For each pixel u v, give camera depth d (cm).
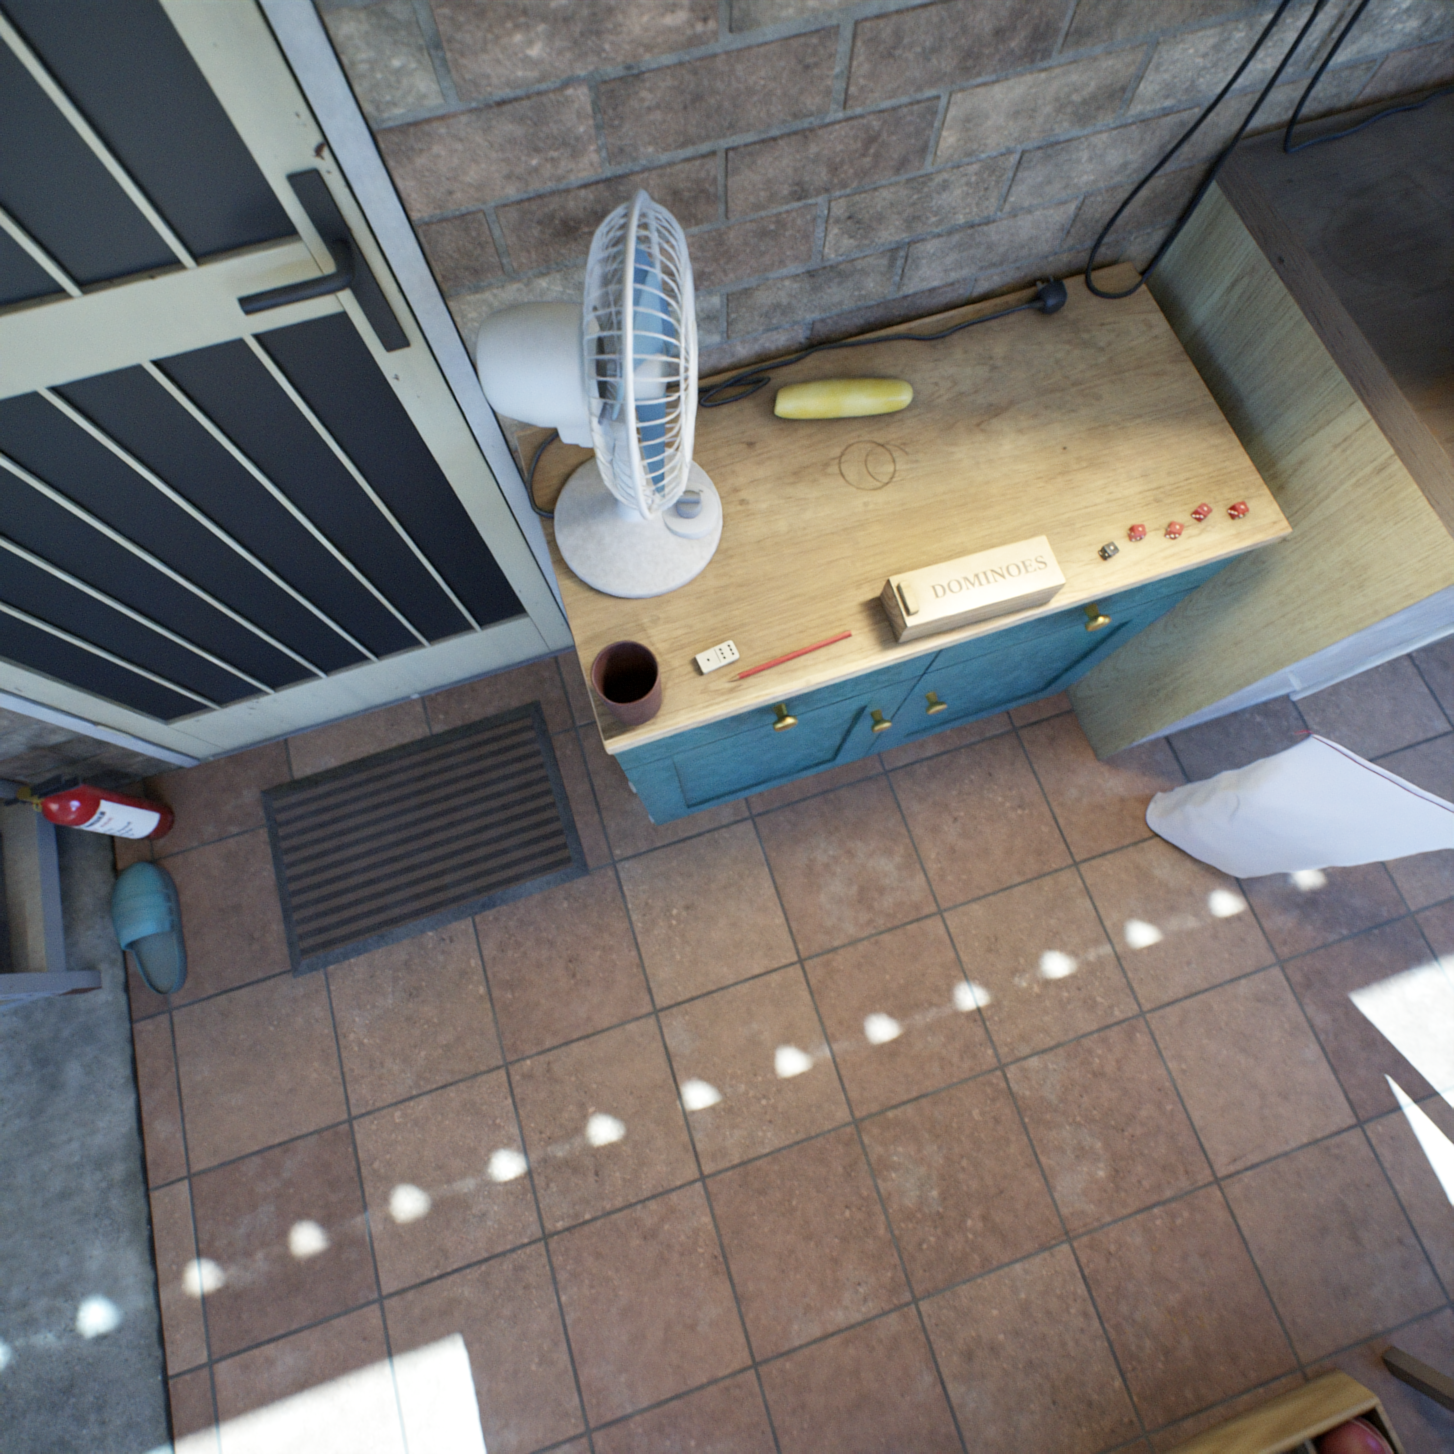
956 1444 130.0
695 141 73.6
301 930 152.6
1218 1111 144.3
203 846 158.6
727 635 90.7
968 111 79.8
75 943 153.1
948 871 156.9
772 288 93.4
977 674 122.3
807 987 150.7
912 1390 132.1
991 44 73.9
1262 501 95.7
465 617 145.3
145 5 53.3
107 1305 135.7
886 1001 149.9
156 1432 130.5
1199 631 122.4
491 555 129.0
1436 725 165.5
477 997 150.1
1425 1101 144.8
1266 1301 135.8
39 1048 147.6
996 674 126.9
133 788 161.9
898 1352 133.7
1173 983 150.8
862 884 156.2
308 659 141.1
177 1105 144.8
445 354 86.3
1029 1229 138.9
